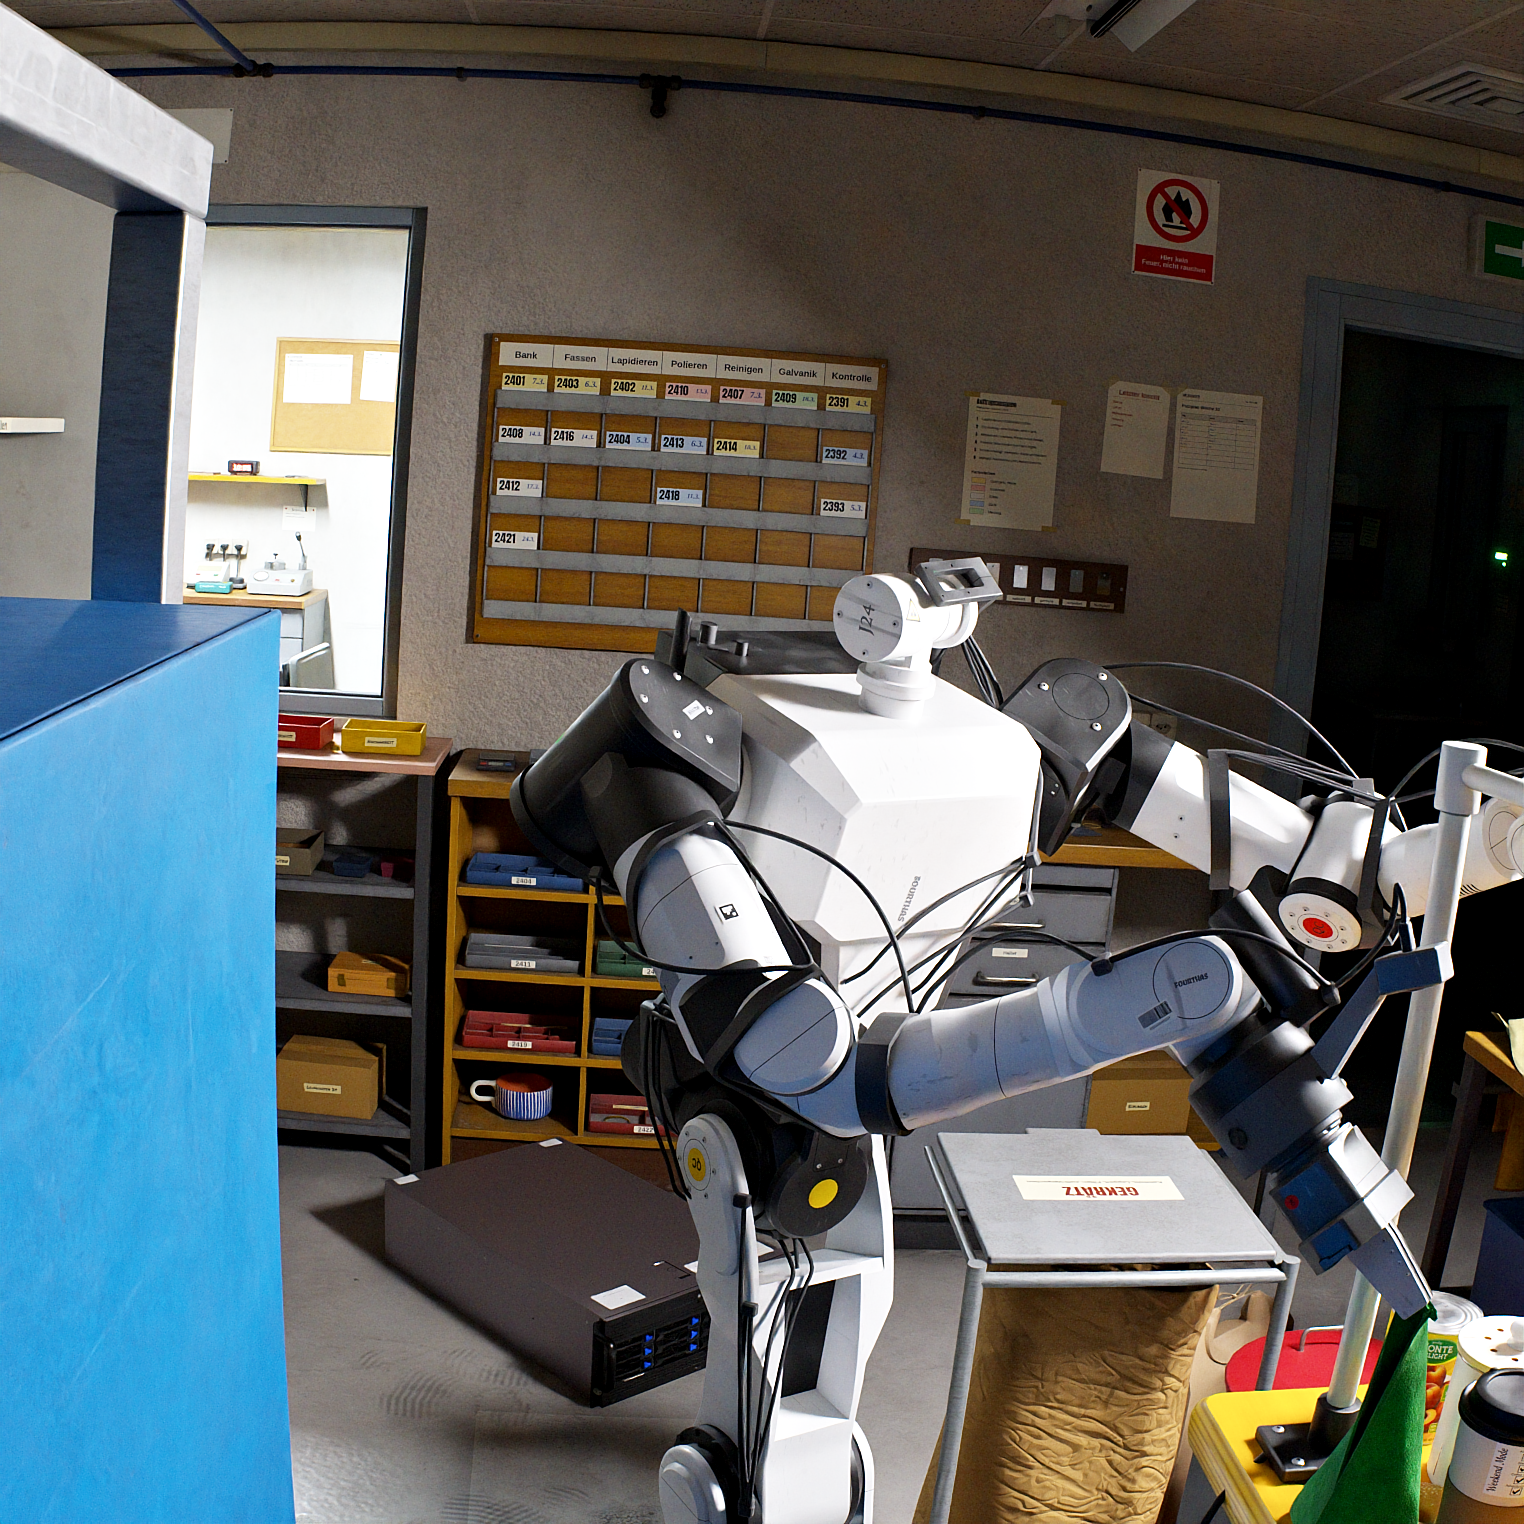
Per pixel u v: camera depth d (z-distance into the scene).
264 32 3.510
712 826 1.227
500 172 3.643
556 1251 3.025
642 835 1.217
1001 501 3.836
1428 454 8.115
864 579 1.315
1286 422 3.843
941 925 1.383
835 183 3.691
